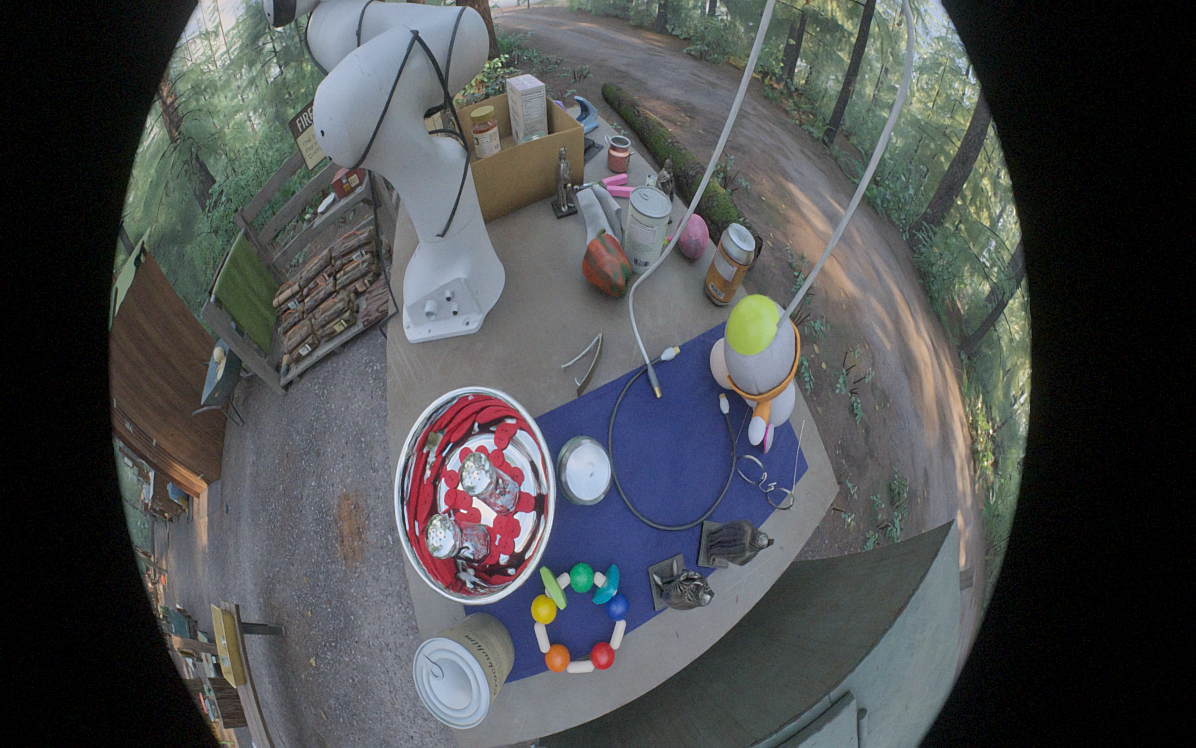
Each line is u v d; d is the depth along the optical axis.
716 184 1.818
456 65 0.224
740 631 0.359
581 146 0.547
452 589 0.233
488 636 0.224
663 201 0.427
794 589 0.334
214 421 1.038
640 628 0.269
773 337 0.252
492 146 0.658
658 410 0.390
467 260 0.393
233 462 1.103
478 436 0.376
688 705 0.261
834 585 0.238
